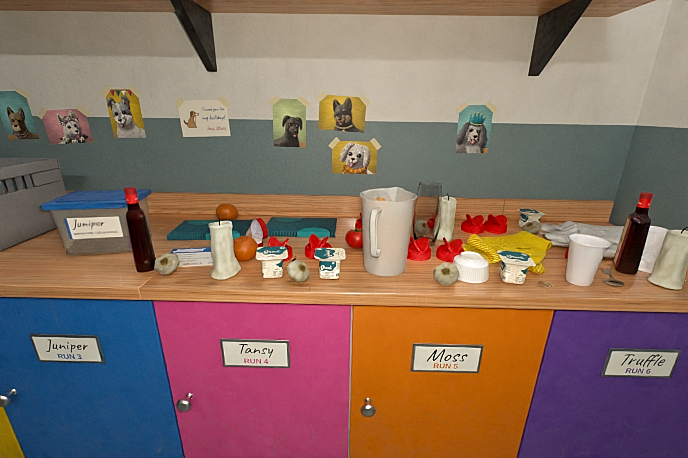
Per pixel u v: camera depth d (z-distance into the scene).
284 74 0.978
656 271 0.695
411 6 0.842
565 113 0.998
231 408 0.790
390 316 0.697
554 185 1.070
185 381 0.765
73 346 0.734
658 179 0.928
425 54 0.953
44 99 1.014
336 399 0.774
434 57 0.955
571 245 0.678
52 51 0.970
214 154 1.059
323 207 1.091
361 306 0.690
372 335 0.713
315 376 0.753
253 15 0.929
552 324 0.697
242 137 1.040
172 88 0.996
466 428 0.796
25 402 0.796
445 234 0.901
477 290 0.661
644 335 0.700
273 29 0.940
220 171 1.076
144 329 0.720
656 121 0.938
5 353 0.749
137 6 0.877
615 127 1.008
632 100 0.982
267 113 1.015
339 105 1.002
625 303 0.642
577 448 0.810
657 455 0.813
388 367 0.741
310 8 0.872
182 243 0.868
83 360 0.747
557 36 0.828
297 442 0.822
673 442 0.798
